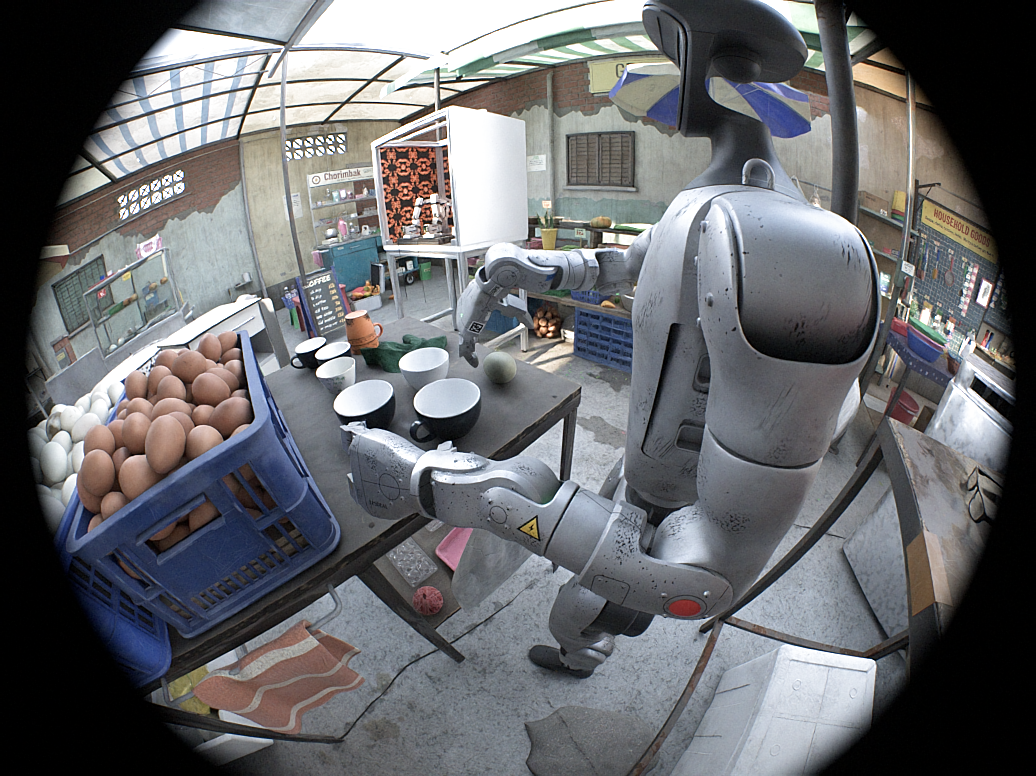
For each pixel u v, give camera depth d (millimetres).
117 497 105
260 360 1164
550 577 973
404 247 1887
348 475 319
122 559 89
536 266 416
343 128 3750
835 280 72
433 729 504
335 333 2997
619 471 515
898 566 409
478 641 777
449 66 1431
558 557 187
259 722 144
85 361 746
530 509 195
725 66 126
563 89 2787
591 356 2261
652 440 237
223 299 3320
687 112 155
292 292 3190
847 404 750
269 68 1312
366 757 368
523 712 571
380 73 2302
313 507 276
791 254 79
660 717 496
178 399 207
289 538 255
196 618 153
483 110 1327
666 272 174
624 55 2138
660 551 173
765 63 110
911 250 1187
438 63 1645
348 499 370
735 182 142
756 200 94
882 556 509
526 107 3174
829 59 122
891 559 457
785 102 1143
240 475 203
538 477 216
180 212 2238
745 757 185
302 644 213
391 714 527
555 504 195
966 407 251
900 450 206
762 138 141
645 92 1809
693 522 175
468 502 220
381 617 821
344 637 732
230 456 188
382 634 768
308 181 3092
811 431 89
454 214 1502
